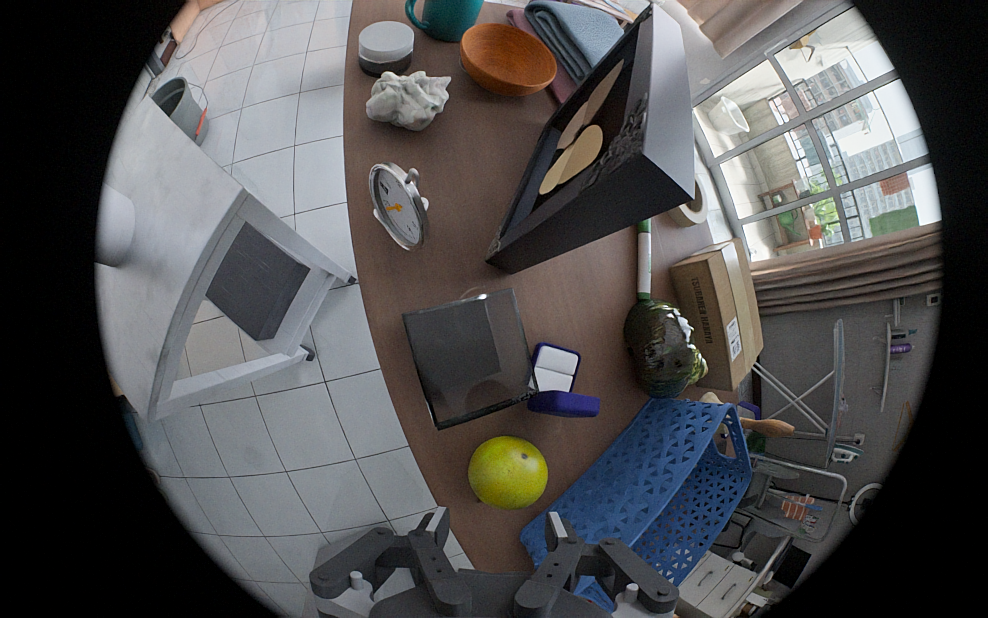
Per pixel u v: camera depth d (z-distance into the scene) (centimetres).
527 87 26.2
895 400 55.2
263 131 75.4
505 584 6.3
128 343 9.8
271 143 76.7
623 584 6.2
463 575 6.7
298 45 83.4
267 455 58.6
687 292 34.4
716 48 128.8
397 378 21.7
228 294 43.3
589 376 28.8
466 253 26.1
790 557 58.1
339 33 92.6
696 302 33.3
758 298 150.5
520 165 30.1
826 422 105.9
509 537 21.8
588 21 31.0
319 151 84.9
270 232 28.8
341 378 76.9
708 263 30.3
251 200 22.1
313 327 76.2
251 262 47.1
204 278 18.5
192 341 53.9
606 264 32.2
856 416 83.0
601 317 30.7
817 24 64.3
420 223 18.0
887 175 62.8
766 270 154.0
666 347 25.1
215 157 65.1
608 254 32.6
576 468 26.3
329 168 85.9
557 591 5.5
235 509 44.1
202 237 17.1
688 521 24.2
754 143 143.9
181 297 15.2
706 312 32.1
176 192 15.5
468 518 20.9
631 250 34.2
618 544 8.7
